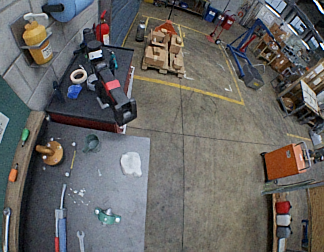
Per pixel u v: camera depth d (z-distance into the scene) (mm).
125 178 664
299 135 3022
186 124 2010
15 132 416
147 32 3018
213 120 2190
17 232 270
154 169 1592
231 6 4393
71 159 616
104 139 729
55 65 692
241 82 3076
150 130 1821
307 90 2494
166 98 2142
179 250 1176
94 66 503
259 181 1869
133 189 648
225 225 1420
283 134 2695
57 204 500
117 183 641
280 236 1166
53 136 648
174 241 1224
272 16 5947
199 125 2065
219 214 1485
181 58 2546
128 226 551
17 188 355
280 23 6158
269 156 1917
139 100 1996
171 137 1849
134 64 2333
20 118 445
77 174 603
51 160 515
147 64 2204
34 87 538
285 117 3006
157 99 2088
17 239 255
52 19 504
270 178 1783
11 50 317
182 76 2410
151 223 1283
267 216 1582
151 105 2008
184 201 1486
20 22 299
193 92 2369
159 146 1746
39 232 395
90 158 661
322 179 2552
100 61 524
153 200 1416
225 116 2316
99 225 517
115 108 457
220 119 2246
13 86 384
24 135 439
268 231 1447
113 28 1549
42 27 368
